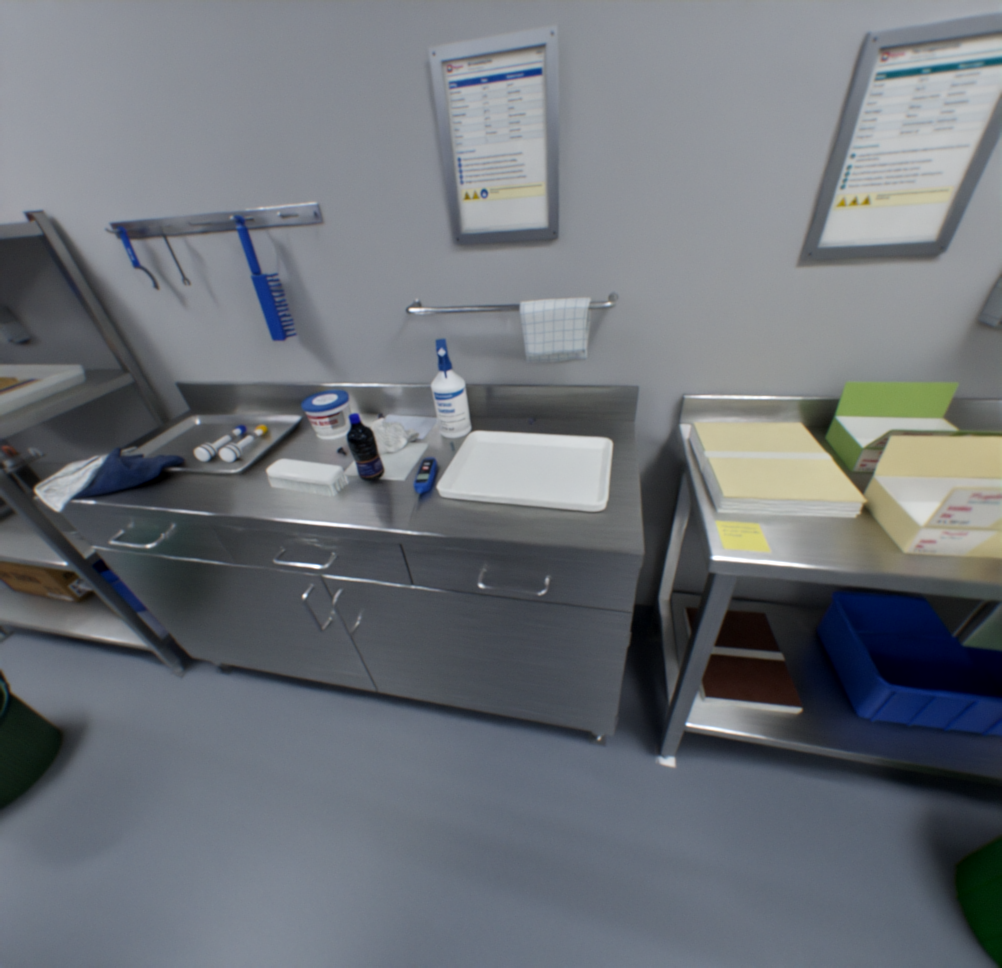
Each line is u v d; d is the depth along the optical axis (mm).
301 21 829
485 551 840
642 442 1207
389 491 975
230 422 1350
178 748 1410
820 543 741
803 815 1138
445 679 1229
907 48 688
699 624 883
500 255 999
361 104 886
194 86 930
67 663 1718
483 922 1021
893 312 903
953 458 750
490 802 1218
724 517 815
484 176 910
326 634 1221
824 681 1188
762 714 1130
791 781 1202
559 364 1124
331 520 904
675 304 982
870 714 1077
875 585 696
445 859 1123
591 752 1302
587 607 911
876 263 861
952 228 798
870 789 1172
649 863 1084
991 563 678
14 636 1854
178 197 1078
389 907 1056
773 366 1016
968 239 810
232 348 1315
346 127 915
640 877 1064
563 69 790
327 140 937
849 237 842
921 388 913
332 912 1057
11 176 1139
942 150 746
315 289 1145
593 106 812
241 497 1004
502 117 846
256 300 1201
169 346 1361
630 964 949
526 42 771
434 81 830
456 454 1038
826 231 845
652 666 1511
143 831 1228
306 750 1373
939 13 663
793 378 1022
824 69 723
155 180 1066
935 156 752
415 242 1022
